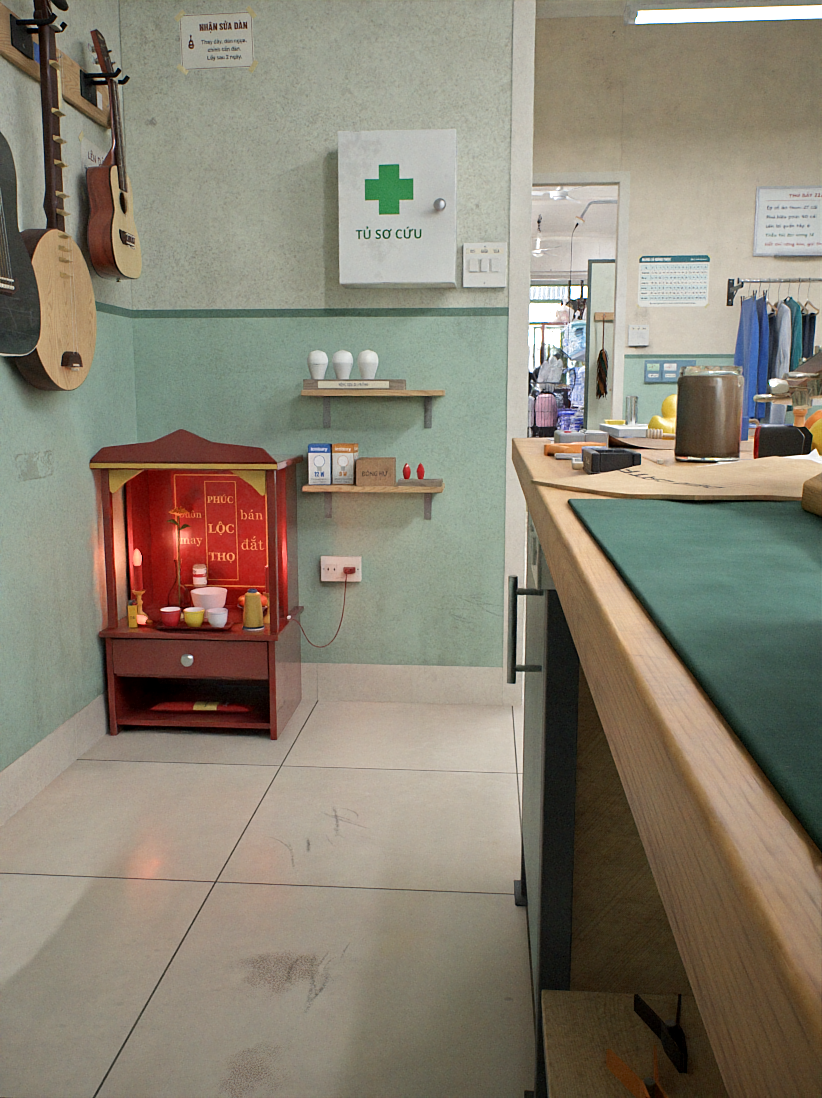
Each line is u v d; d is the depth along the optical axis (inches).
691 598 13.60
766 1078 5.40
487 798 89.62
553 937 47.49
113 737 105.54
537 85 226.86
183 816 85.76
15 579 85.88
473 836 81.90
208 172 109.65
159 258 111.60
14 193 74.09
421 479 108.95
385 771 96.04
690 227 229.01
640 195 228.80
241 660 103.31
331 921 68.66
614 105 226.18
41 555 90.82
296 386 112.62
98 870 76.01
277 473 113.82
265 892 72.66
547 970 47.79
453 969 62.92
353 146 102.93
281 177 109.09
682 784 7.80
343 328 111.14
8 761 85.05
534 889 52.68
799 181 225.50
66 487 96.00
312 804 88.29
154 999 59.78
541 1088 48.81
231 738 105.25
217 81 108.03
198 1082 52.57
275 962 63.69
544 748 46.05
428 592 115.18
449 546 114.11
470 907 70.54
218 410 113.80
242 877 74.91
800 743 7.93
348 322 110.99
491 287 108.99
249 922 68.52
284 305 111.29
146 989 60.79
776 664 10.26
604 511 23.79
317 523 114.96
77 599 98.93
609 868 48.44
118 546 109.72
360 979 61.84
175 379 113.64
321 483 110.12
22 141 86.12
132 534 110.46
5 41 81.26
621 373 235.40
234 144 108.94
